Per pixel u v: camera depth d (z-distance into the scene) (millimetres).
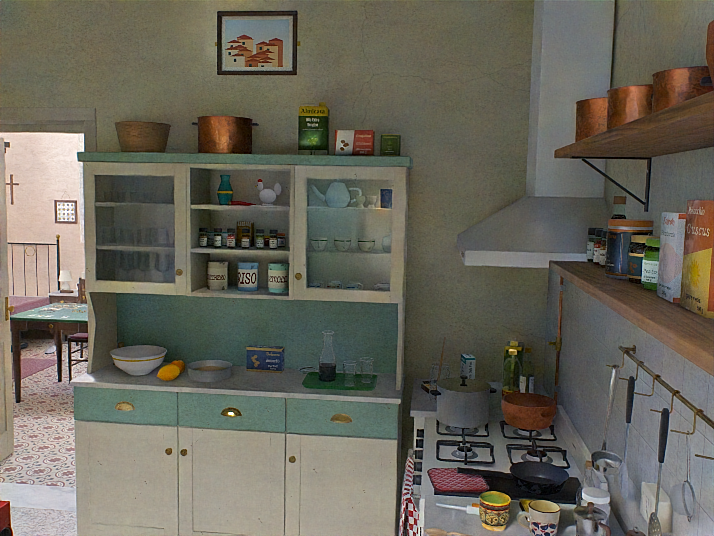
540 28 2444
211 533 3466
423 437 3081
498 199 3587
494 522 2032
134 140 3487
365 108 3618
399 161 3287
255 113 3687
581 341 2740
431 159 3606
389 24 3560
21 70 3811
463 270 3645
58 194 8387
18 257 8530
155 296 3839
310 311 3746
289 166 3370
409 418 3760
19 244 8511
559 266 1900
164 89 3730
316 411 3338
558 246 2204
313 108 3453
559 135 2430
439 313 3683
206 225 3703
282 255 3728
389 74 3586
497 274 3627
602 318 2413
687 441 1429
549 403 2979
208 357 3840
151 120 3756
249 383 3482
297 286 3427
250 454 3407
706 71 1174
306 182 3373
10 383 4840
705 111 893
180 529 3483
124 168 3467
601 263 1848
